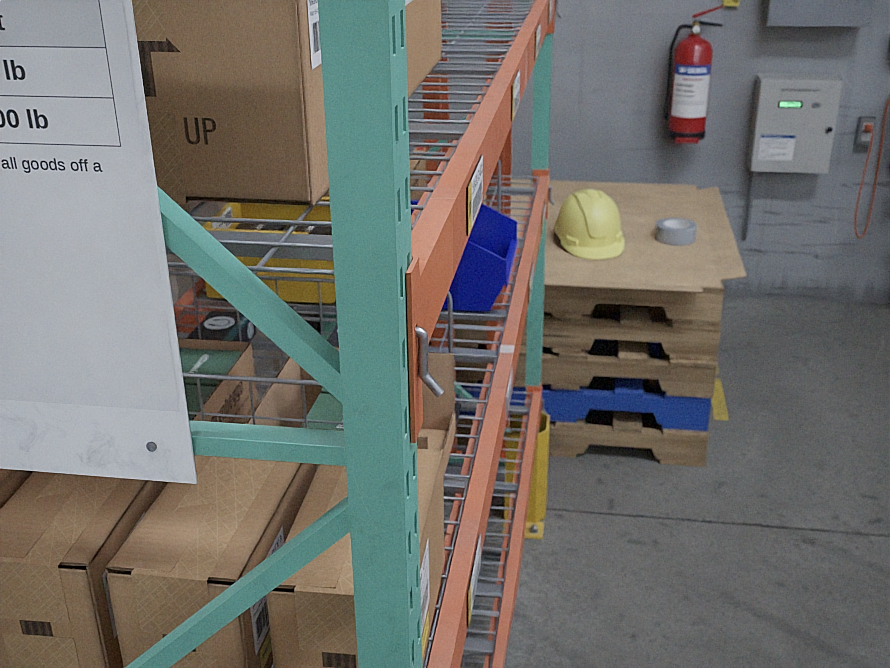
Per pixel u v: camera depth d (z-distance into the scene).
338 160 0.596
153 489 1.034
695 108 3.914
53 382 0.708
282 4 0.753
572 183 3.865
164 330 0.676
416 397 0.693
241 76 0.782
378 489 0.692
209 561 0.897
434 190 0.861
